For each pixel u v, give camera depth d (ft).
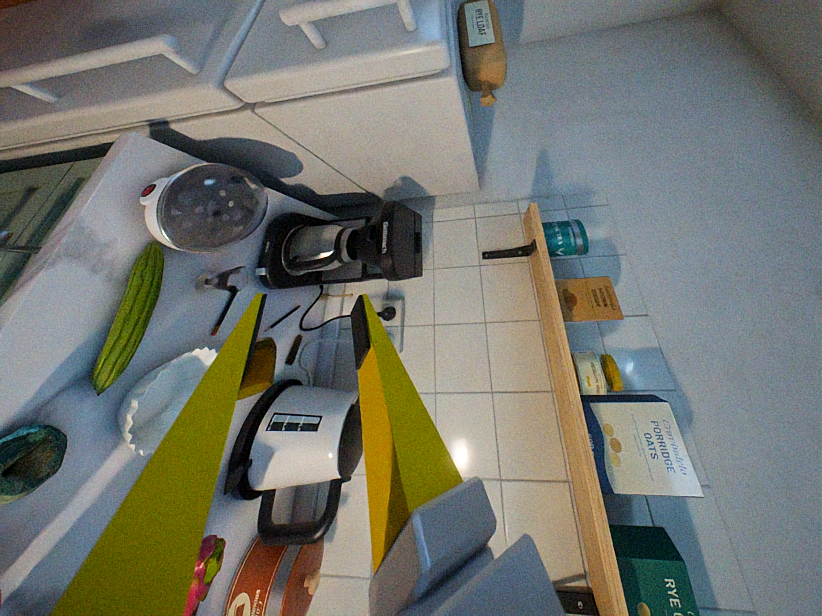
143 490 0.189
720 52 3.258
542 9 3.479
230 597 1.452
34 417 0.951
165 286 1.371
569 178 2.837
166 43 1.153
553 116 3.247
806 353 1.904
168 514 0.184
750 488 1.667
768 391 1.849
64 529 0.983
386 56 1.146
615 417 1.665
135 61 1.492
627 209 2.584
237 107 1.443
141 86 1.350
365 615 1.687
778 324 2.003
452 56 1.345
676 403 1.889
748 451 1.739
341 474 1.567
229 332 1.658
